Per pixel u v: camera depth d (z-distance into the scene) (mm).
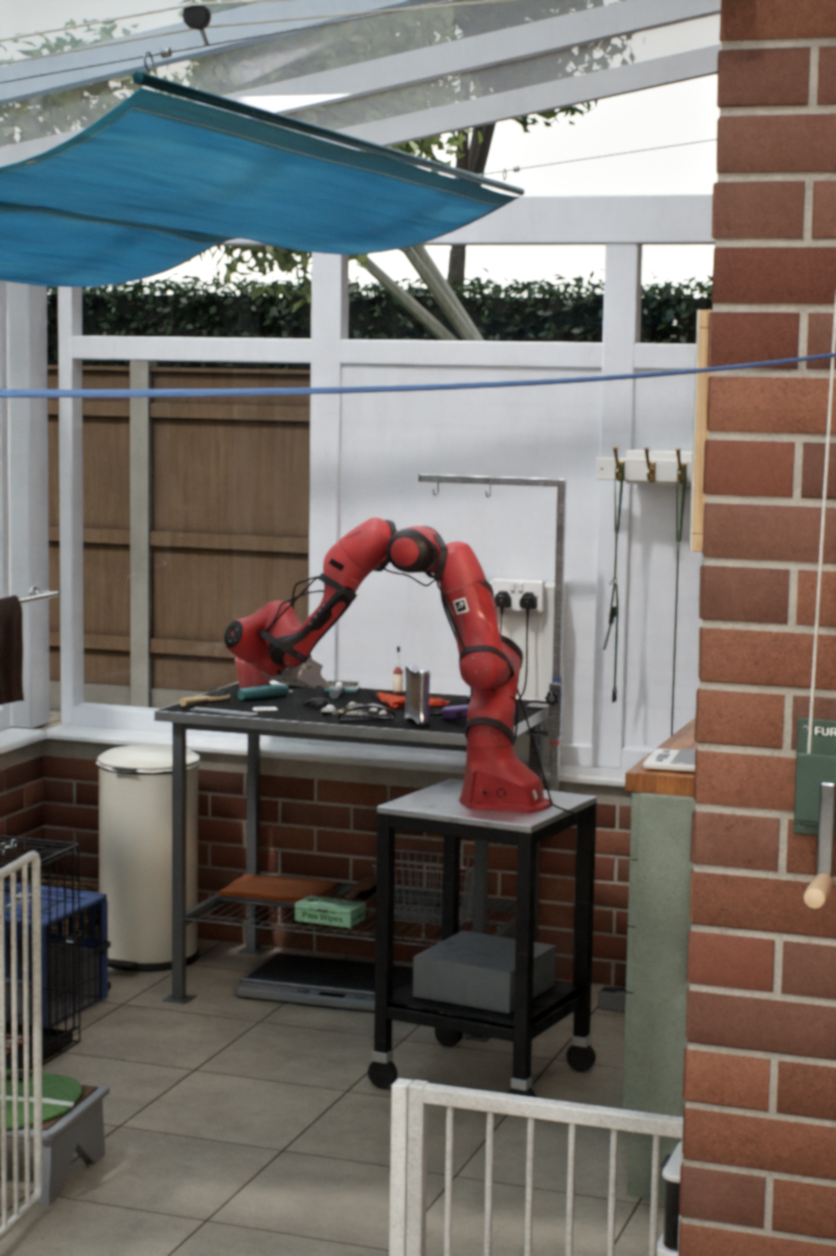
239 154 2960
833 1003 2476
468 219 4075
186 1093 4883
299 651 4918
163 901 5829
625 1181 4400
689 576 5698
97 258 4011
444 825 4772
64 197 2937
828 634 2427
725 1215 2546
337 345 5934
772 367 2408
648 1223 4187
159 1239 4072
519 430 5806
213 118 2761
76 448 6277
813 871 2460
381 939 4882
